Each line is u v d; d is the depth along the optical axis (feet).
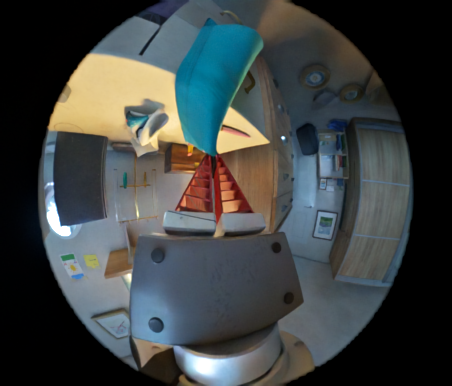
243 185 1.807
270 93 1.246
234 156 1.904
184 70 0.260
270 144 1.399
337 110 1.900
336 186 3.818
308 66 1.041
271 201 1.462
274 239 0.175
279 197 1.553
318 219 4.589
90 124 0.276
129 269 0.740
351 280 1.650
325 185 4.113
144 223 1.336
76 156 0.277
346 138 2.688
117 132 0.541
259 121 0.932
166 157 1.286
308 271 3.932
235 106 0.596
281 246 0.167
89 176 0.420
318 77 1.160
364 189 1.862
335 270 2.540
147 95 0.325
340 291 1.841
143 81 0.234
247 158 1.710
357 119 1.538
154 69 0.200
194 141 0.418
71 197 0.261
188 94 0.307
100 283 0.574
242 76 0.334
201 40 0.221
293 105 2.697
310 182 4.743
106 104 0.235
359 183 1.970
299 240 5.213
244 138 1.012
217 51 0.241
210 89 0.293
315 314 1.585
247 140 1.061
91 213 0.440
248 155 1.691
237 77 0.315
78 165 0.308
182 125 0.414
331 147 3.750
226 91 0.316
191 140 0.436
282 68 1.403
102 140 0.484
